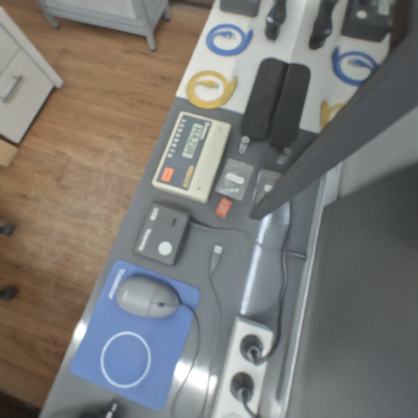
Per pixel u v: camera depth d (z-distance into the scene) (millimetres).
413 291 193
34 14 1623
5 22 1036
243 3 569
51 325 1043
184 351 382
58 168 1271
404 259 212
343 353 254
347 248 307
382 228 252
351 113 105
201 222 445
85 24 1584
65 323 1044
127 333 389
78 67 1476
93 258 1125
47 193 1229
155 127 1334
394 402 181
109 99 1398
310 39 282
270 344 349
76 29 1573
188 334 389
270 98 510
